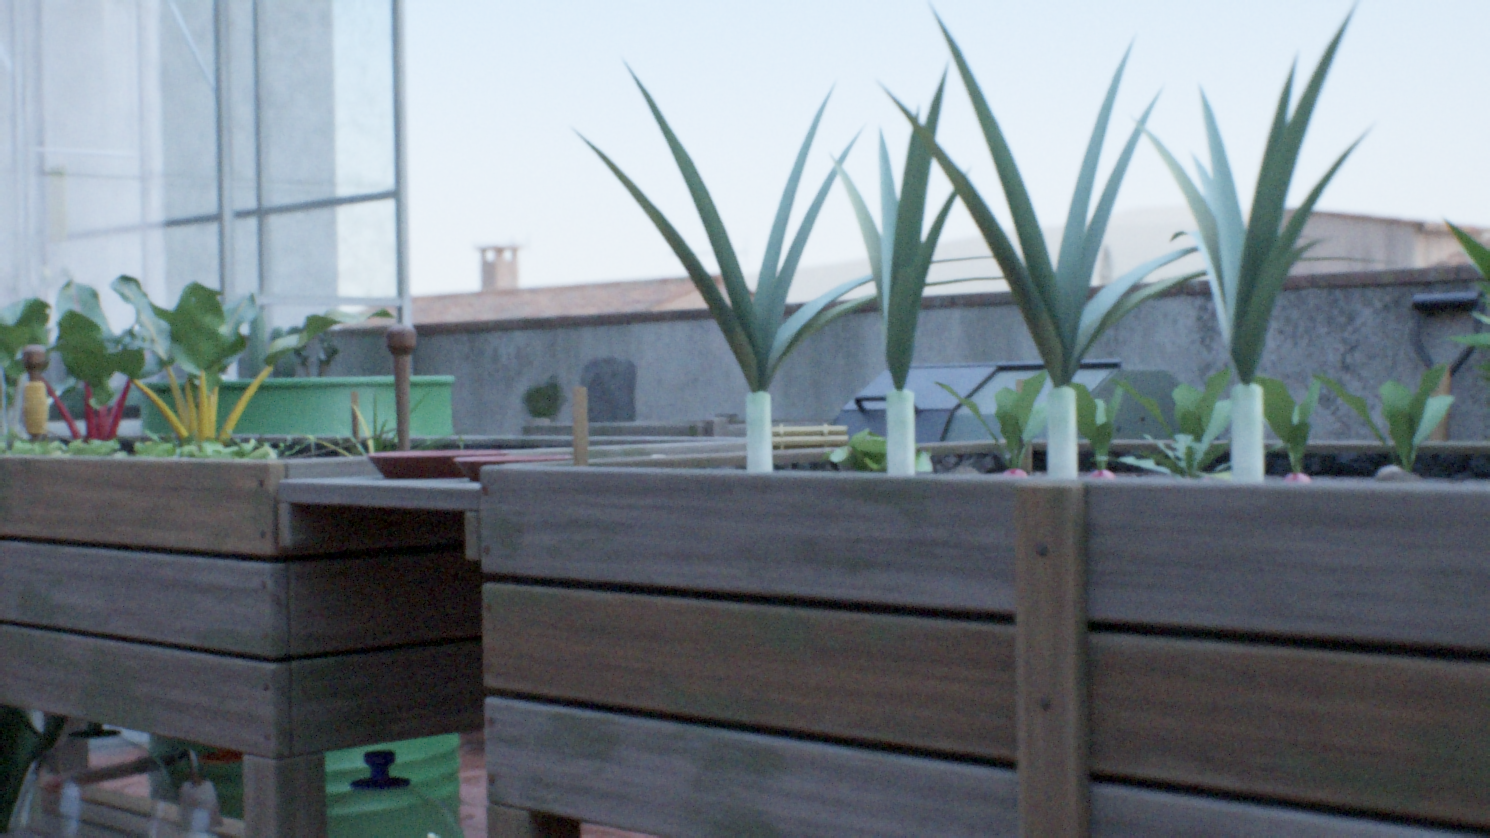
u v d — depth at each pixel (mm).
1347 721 1326
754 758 1696
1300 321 4148
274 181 8900
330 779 3979
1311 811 1361
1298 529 1347
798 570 1657
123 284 3393
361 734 2258
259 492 2195
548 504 1868
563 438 3003
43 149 5871
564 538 1854
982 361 4706
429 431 4126
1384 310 4024
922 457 2133
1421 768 1292
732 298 1965
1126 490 1439
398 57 6141
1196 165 1791
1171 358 4360
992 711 1525
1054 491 1461
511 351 5868
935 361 4802
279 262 8916
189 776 4013
